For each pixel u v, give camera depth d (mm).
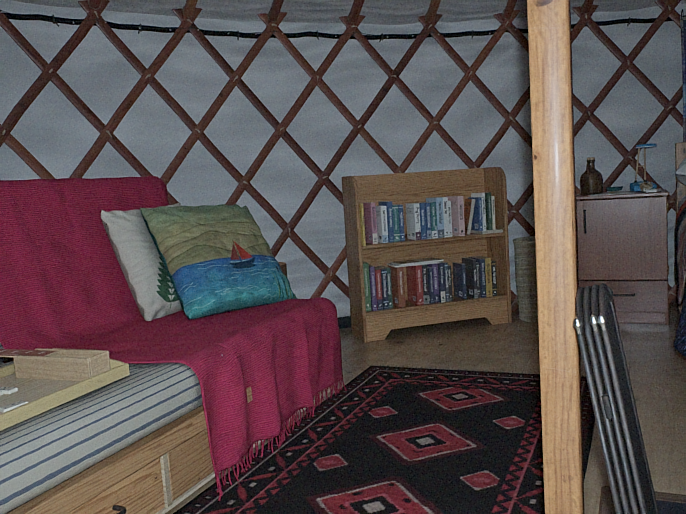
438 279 3351
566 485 1009
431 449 1894
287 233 3361
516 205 3636
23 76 2719
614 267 3221
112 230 2151
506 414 2129
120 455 1371
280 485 1729
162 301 2176
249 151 3303
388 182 3399
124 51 2930
